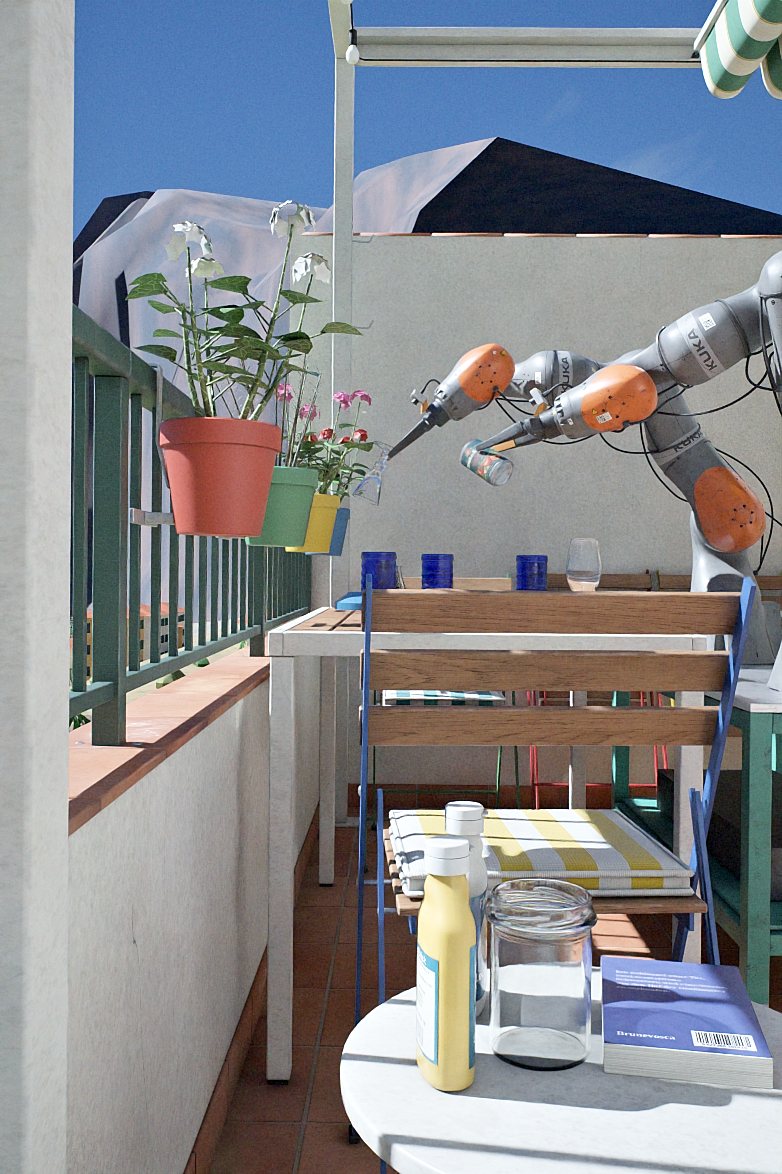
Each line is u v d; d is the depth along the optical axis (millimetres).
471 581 3217
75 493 1081
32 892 499
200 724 1368
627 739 1278
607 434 3659
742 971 1819
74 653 1083
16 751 495
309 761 3036
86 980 889
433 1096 756
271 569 2639
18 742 495
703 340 2024
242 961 1774
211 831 1470
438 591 1186
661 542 3660
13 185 493
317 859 3000
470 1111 735
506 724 1260
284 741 1679
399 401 3667
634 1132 710
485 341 3662
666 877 1222
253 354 1312
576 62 3399
